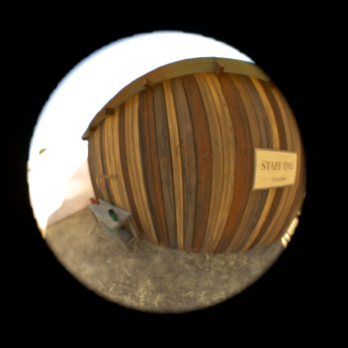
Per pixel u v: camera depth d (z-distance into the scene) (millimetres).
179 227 975
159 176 930
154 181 969
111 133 1137
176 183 868
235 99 443
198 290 309
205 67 383
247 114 438
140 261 876
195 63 349
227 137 589
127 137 1008
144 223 1233
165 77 616
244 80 285
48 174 924
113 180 1321
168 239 1116
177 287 417
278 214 358
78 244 743
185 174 814
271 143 373
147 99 789
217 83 456
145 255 1014
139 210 1197
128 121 956
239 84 346
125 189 1226
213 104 557
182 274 629
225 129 579
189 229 925
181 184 849
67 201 1625
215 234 795
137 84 648
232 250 711
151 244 1280
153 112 801
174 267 772
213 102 551
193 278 527
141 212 1189
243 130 504
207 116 615
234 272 368
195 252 979
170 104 712
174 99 723
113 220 1009
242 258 520
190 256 942
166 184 917
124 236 1254
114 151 1169
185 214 902
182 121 715
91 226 1491
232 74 322
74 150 2611
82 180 2419
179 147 782
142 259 922
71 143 2675
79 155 2244
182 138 753
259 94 265
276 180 383
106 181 1455
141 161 972
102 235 1308
